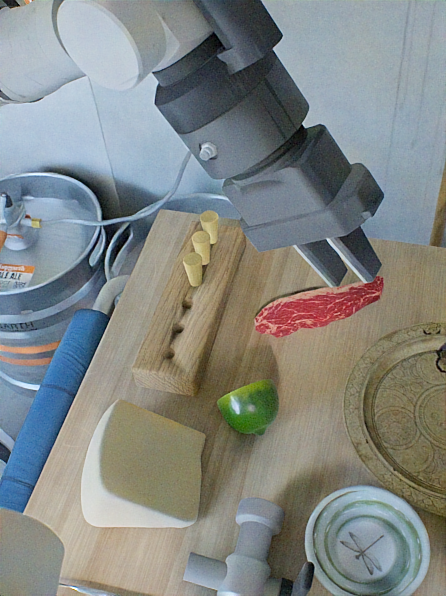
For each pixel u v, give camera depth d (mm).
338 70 1368
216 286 751
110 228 1879
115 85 476
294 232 550
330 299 755
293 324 739
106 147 1672
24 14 557
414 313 750
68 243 1591
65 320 1561
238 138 492
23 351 1599
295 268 799
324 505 602
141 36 442
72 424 693
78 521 632
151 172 1691
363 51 1326
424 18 1251
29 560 298
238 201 560
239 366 723
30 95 611
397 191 1549
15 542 297
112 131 1626
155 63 466
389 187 1546
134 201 1779
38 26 538
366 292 759
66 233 1610
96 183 1766
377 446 654
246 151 497
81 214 1666
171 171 1673
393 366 709
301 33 1330
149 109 1553
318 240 543
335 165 526
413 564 577
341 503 610
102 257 1584
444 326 723
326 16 1293
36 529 307
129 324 765
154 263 818
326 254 593
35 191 1720
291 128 499
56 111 1624
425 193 1534
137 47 441
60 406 777
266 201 544
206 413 691
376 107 1407
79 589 588
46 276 1536
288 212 540
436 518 613
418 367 706
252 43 455
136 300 785
